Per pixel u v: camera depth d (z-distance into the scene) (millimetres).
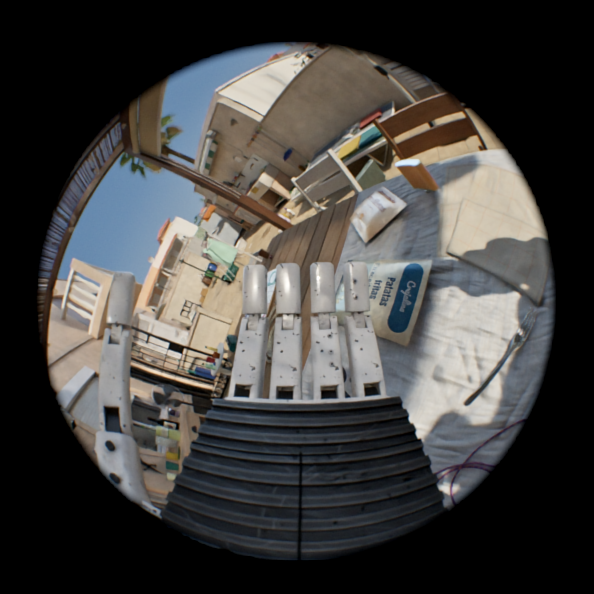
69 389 982
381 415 57
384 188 558
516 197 193
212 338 3968
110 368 59
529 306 168
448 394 254
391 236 498
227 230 6336
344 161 2011
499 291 229
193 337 3756
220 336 4059
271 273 1101
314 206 1290
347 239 662
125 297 78
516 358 170
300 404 66
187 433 1159
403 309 365
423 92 1179
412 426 50
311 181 1109
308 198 1260
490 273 249
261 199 4535
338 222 754
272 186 3956
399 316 366
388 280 405
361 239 601
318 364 92
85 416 958
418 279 362
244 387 96
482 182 273
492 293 241
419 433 262
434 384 283
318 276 110
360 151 1775
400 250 458
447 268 337
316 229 887
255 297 111
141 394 2079
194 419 1428
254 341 102
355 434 52
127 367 67
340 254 667
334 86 1696
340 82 1592
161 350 3749
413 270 372
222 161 4079
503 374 182
